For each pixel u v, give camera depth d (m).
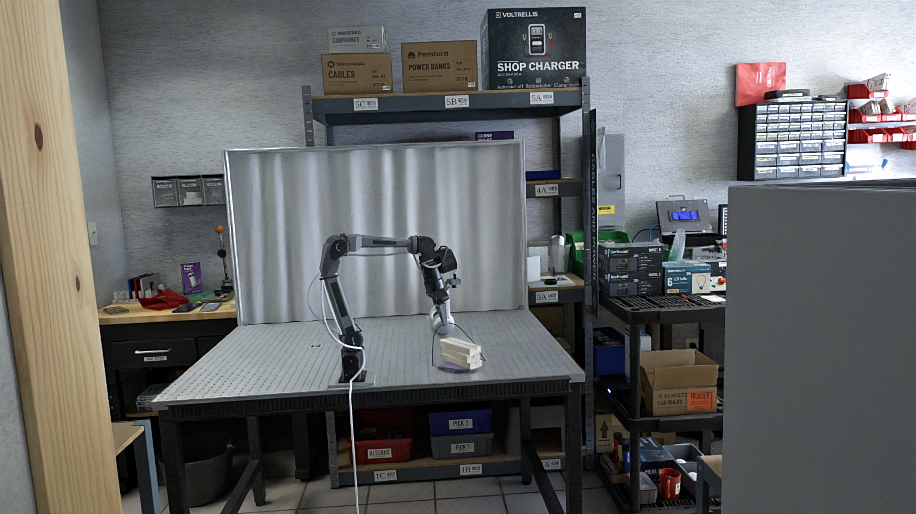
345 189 2.562
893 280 0.205
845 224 0.227
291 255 2.593
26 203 0.855
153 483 1.366
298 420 2.829
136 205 3.144
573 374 1.805
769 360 0.281
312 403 1.724
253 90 3.104
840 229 0.229
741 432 0.309
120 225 3.133
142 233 3.166
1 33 0.820
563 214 3.292
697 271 2.526
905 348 0.201
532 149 3.234
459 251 2.650
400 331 2.382
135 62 3.050
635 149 3.269
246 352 2.175
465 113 3.177
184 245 3.187
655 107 3.245
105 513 1.020
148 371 3.170
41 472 0.865
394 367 1.935
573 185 2.662
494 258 2.660
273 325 2.568
